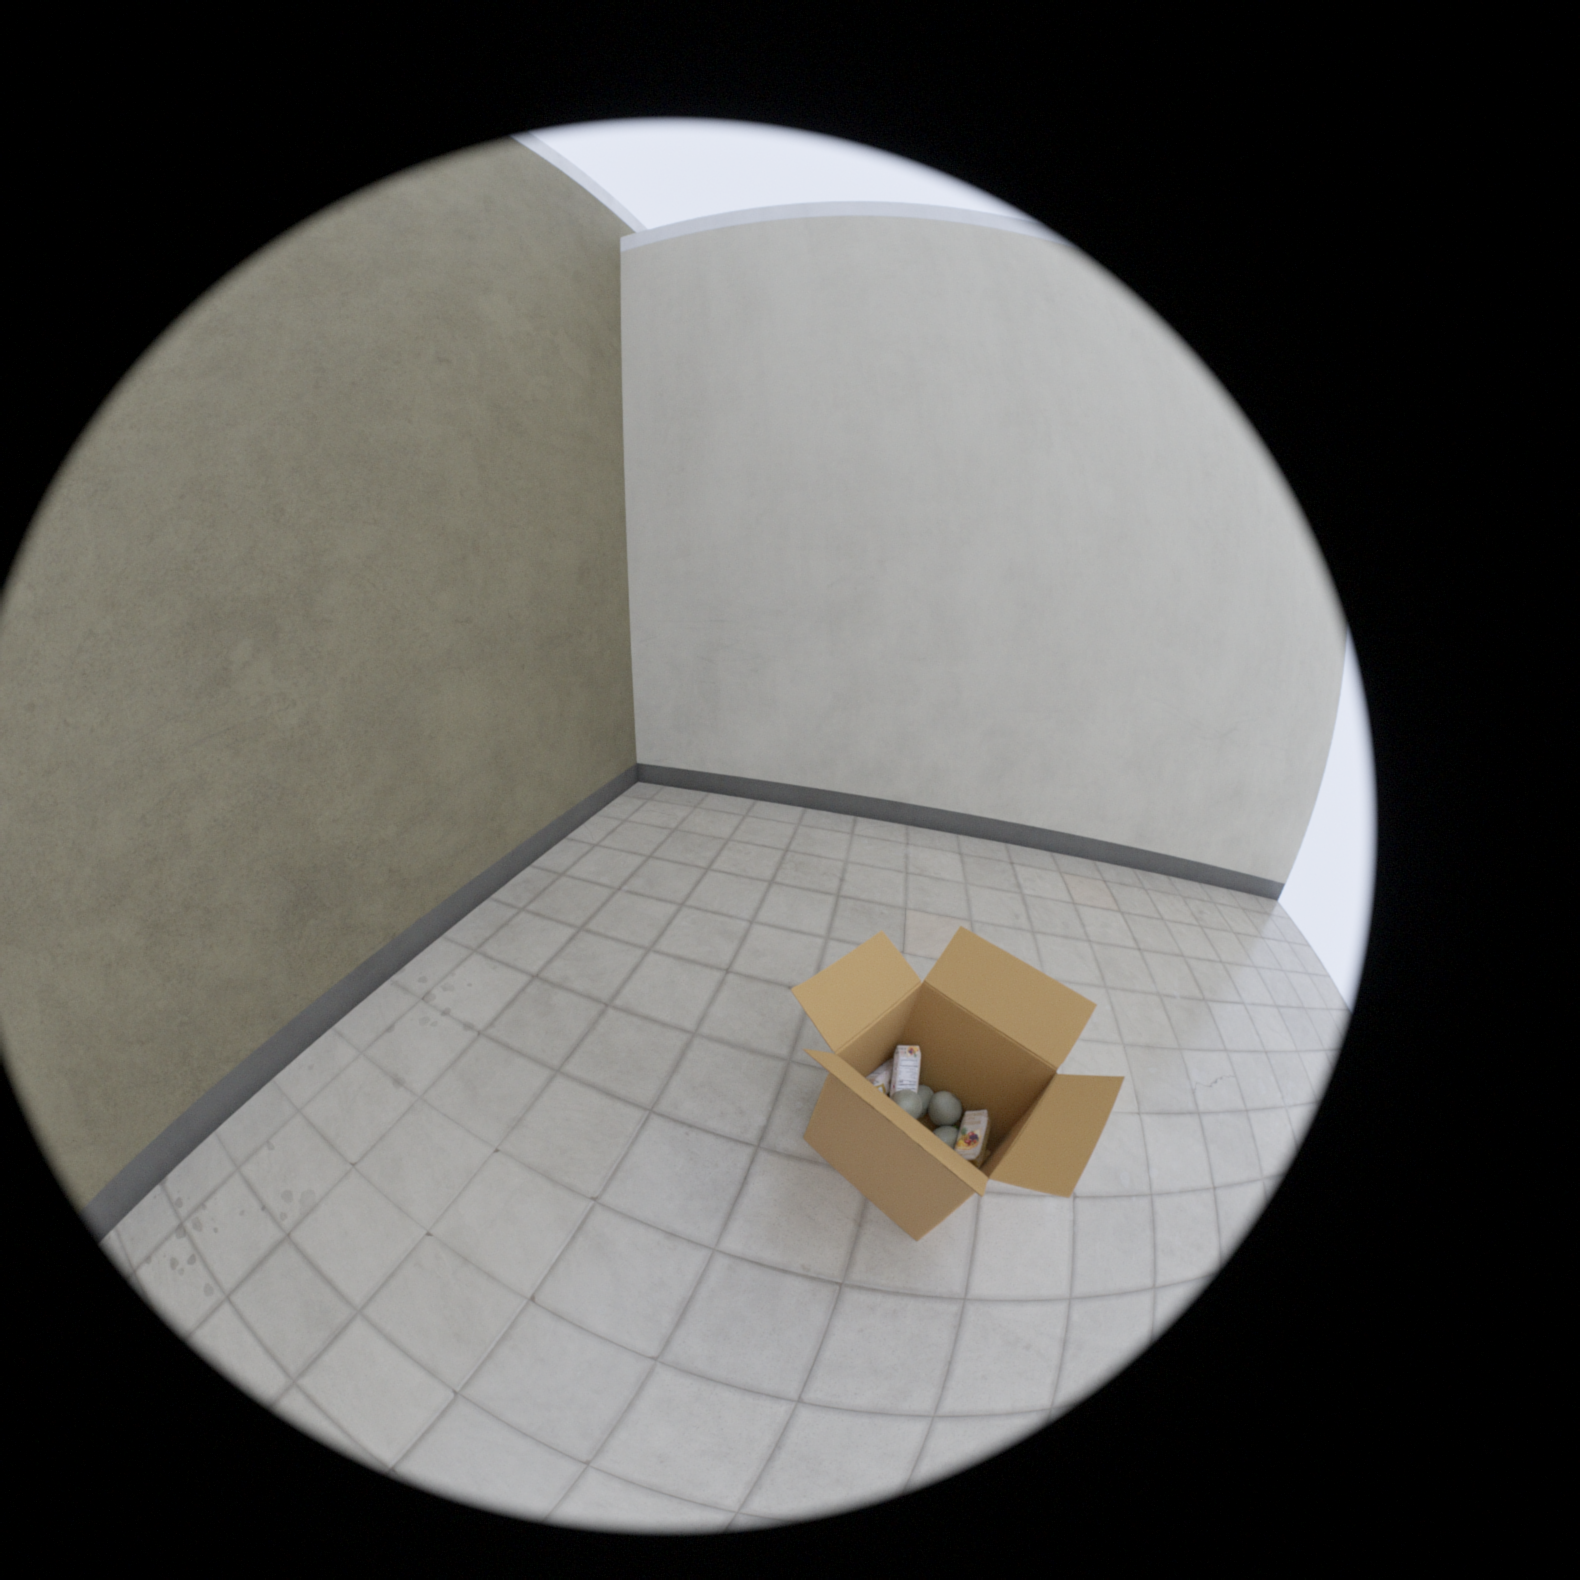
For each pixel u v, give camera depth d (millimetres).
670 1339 411
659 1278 500
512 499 1121
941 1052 685
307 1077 762
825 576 1464
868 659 1528
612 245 980
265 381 415
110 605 346
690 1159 687
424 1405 260
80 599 288
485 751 1272
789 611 1571
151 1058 472
